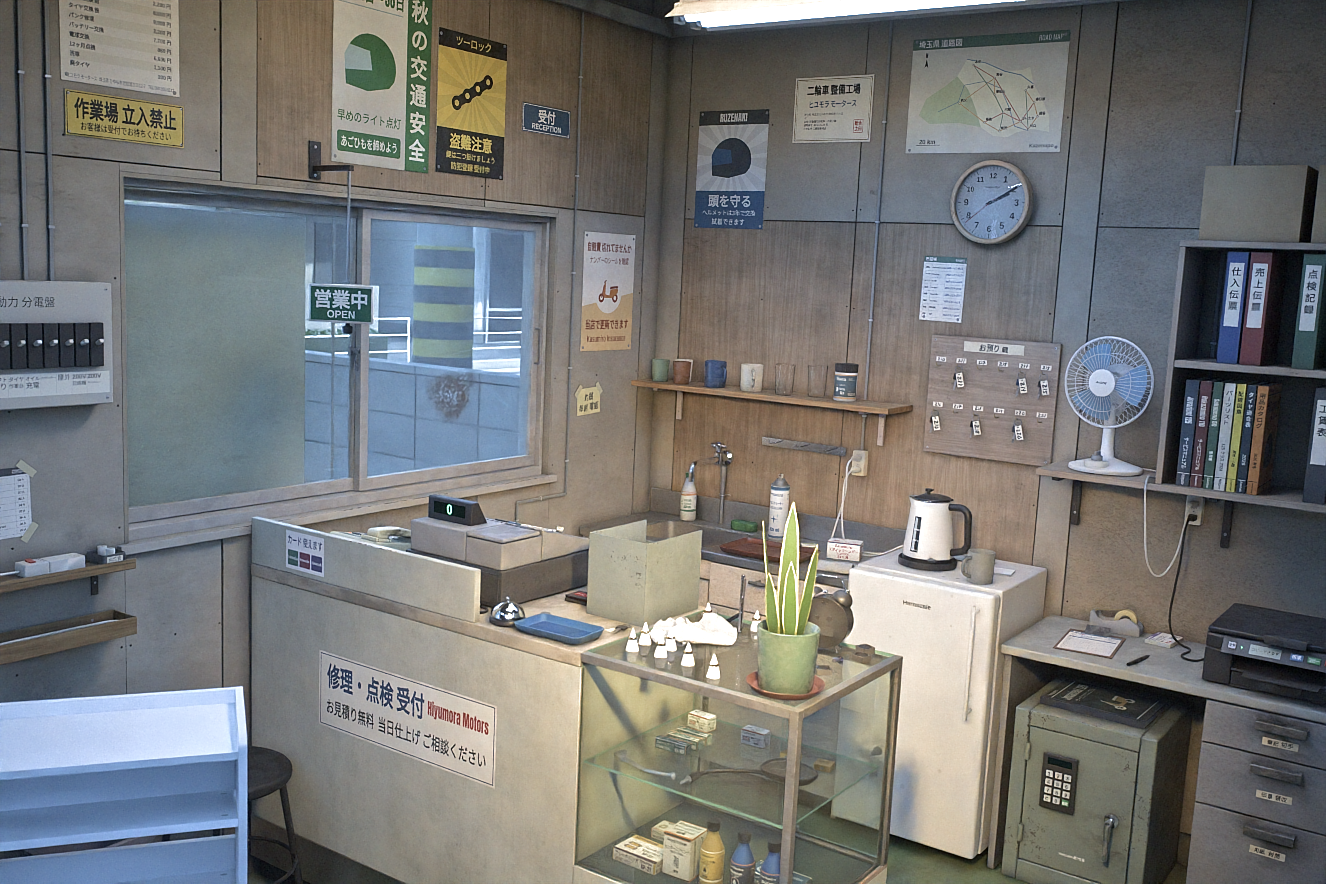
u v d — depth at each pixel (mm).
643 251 4660
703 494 4728
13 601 2853
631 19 4381
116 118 2915
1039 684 3897
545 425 4343
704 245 4627
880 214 4213
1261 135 3527
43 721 2480
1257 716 3248
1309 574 3555
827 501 4425
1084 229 3828
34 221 2790
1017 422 3987
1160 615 3802
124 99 2925
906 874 3682
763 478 4569
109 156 2915
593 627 2851
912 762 3782
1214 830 3335
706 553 4199
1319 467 3284
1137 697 3700
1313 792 3187
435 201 3773
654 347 4786
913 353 4190
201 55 3078
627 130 4496
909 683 3765
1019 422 3984
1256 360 3349
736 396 4366
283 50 3270
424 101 3687
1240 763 3282
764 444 4544
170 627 3197
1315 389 3505
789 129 4382
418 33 3637
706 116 4571
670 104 4656
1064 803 3565
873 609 3812
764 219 4472
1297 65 3460
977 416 4062
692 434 4732
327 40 3381
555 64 4140
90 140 2873
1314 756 3178
